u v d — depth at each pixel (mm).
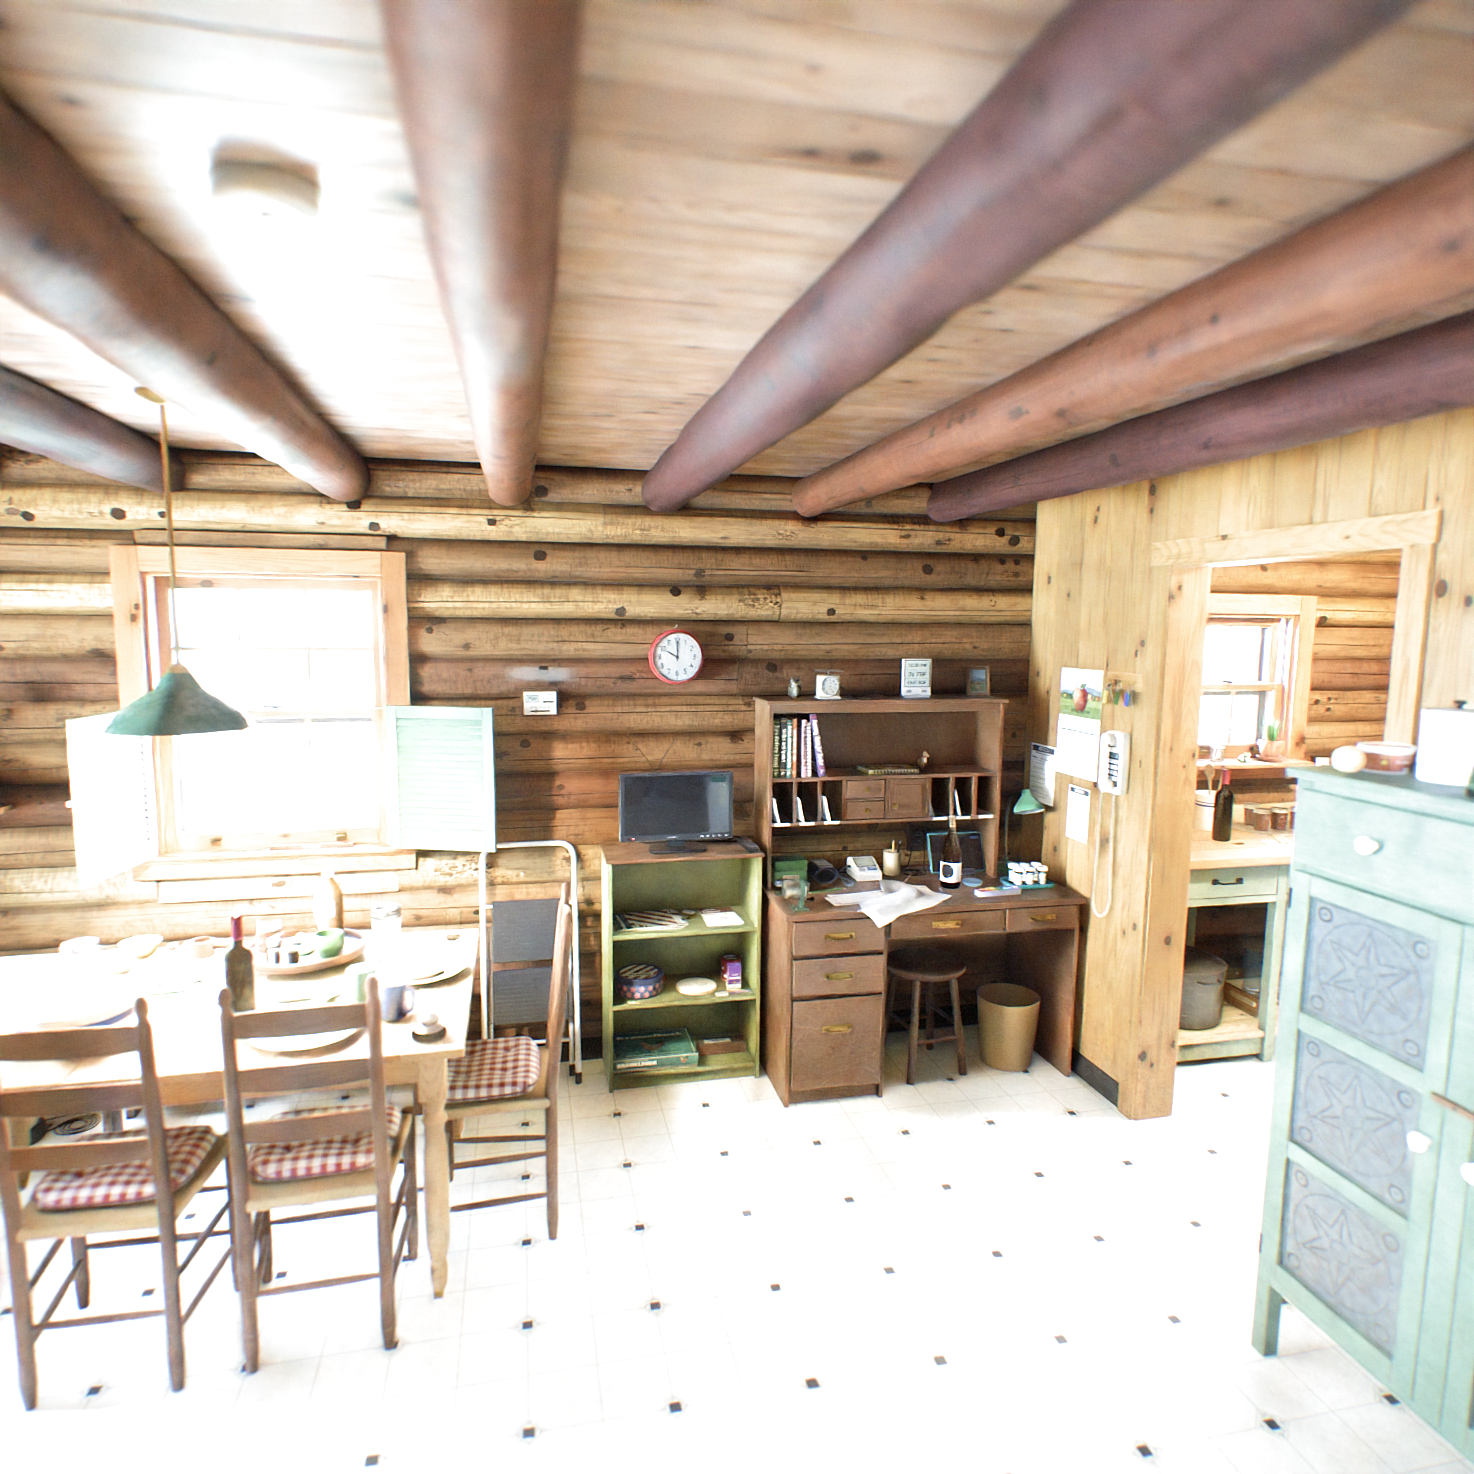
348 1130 2245
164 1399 2207
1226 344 1500
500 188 935
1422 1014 1920
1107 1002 3634
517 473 2774
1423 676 2339
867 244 1307
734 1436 2122
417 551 3541
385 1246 2321
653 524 3721
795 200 1304
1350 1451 2100
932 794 4064
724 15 910
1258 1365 2341
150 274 1410
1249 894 3851
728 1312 2502
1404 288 1214
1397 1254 1985
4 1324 2434
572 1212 2916
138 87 1044
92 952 2616
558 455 3371
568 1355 2351
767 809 3730
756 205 1321
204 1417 2158
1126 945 3513
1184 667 3294
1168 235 1410
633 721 3802
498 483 2983
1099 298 1685
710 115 1088
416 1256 2694
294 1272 2638
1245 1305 2547
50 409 2358
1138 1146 3317
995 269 1128
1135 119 812
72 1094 2059
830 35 936
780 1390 2251
